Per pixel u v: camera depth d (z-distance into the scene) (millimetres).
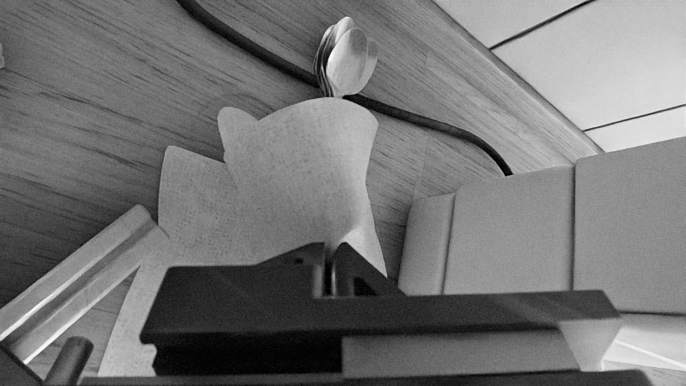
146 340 73
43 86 177
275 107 244
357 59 260
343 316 75
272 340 74
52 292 151
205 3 228
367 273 120
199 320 74
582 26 288
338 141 143
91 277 162
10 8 174
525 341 73
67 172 177
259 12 248
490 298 78
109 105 191
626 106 357
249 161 155
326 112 145
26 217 166
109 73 194
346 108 155
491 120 372
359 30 258
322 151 139
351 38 257
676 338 152
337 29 255
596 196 183
